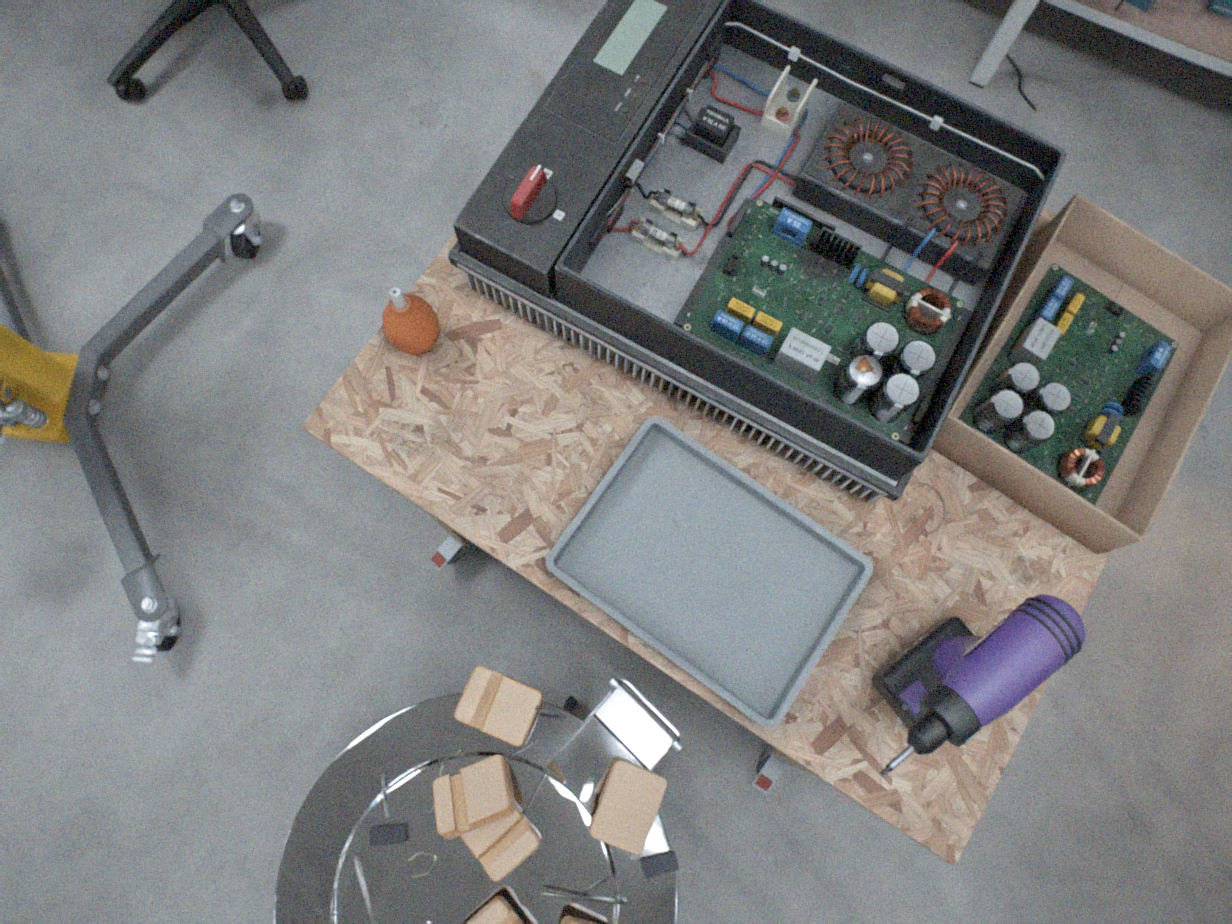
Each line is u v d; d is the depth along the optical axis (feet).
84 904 4.936
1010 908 5.084
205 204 6.151
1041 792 5.267
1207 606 5.602
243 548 5.515
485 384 3.086
